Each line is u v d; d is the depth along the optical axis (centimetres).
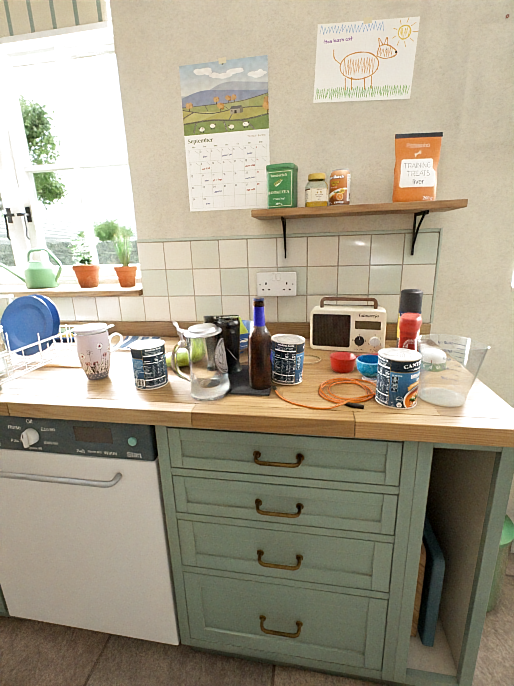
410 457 73.1
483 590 78.9
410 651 96.2
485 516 75.6
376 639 88.2
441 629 101.3
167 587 96.0
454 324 121.5
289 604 90.9
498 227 111.1
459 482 91.8
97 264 152.7
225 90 113.4
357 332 110.6
